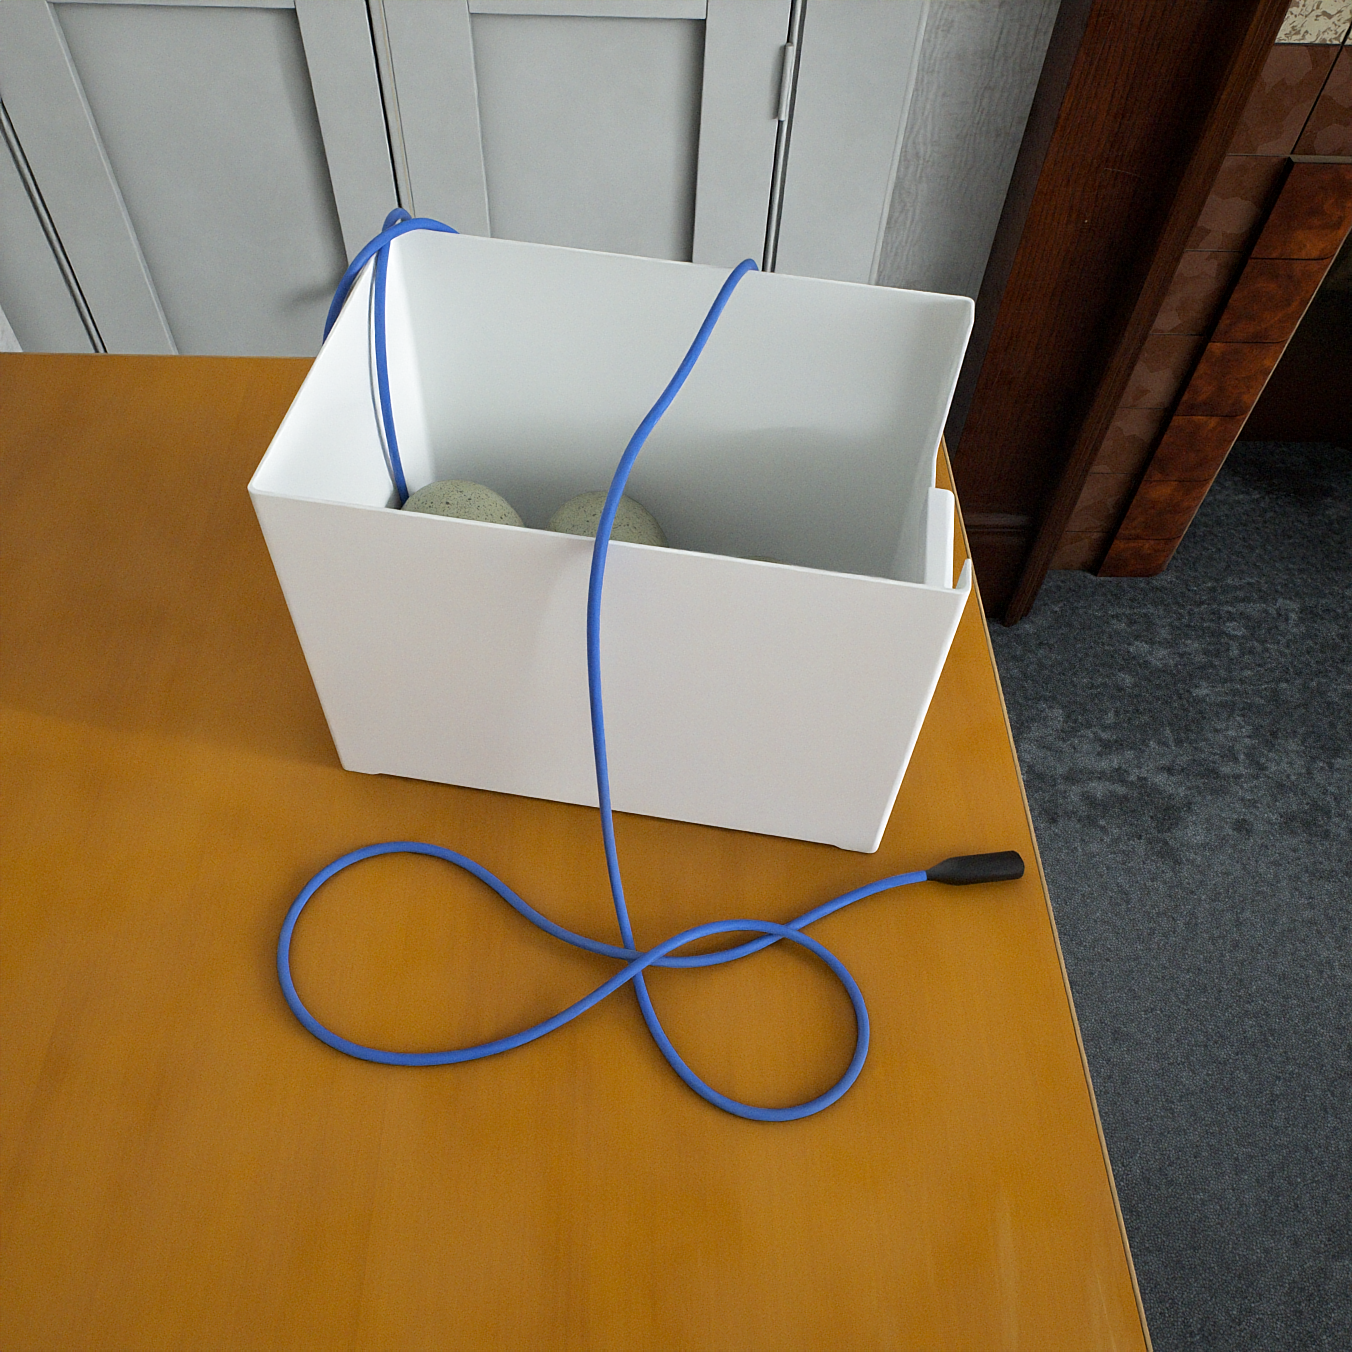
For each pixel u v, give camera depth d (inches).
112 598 23.15
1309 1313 42.51
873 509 22.38
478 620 16.93
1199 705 58.65
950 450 54.37
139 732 21.31
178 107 43.14
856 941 19.32
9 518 24.33
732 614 15.92
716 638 16.38
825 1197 16.95
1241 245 48.16
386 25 40.58
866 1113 17.68
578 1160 17.15
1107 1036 48.41
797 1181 17.07
